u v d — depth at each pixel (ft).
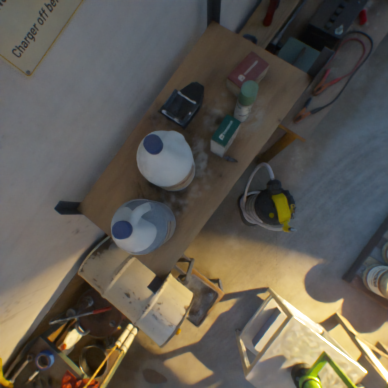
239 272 6.610
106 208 2.518
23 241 2.322
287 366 4.558
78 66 1.590
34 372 4.300
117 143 2.671
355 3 3.206
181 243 2.369
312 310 6.258
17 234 2.173
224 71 2.429
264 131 2.324
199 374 6.576
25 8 1.123
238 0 2.985
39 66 1.355
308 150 6.564
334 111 6.534
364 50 3.727
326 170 6.455
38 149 1.749
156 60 2.303
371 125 6.364
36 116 1.558
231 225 6.735
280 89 2.330
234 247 6.679
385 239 5.768
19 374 4.386
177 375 6.664
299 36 3.921
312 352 4.510
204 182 2.378
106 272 3.877
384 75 6.405
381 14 3.750
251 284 6.538
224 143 1.967
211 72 2.450
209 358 6.566
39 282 3.251
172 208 2.409
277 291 6.423
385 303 5.669
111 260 3.951
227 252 6.698
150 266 2.400
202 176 2.385
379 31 3.736
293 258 6.422
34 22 1.192
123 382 6.881
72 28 1.389
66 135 1.904
